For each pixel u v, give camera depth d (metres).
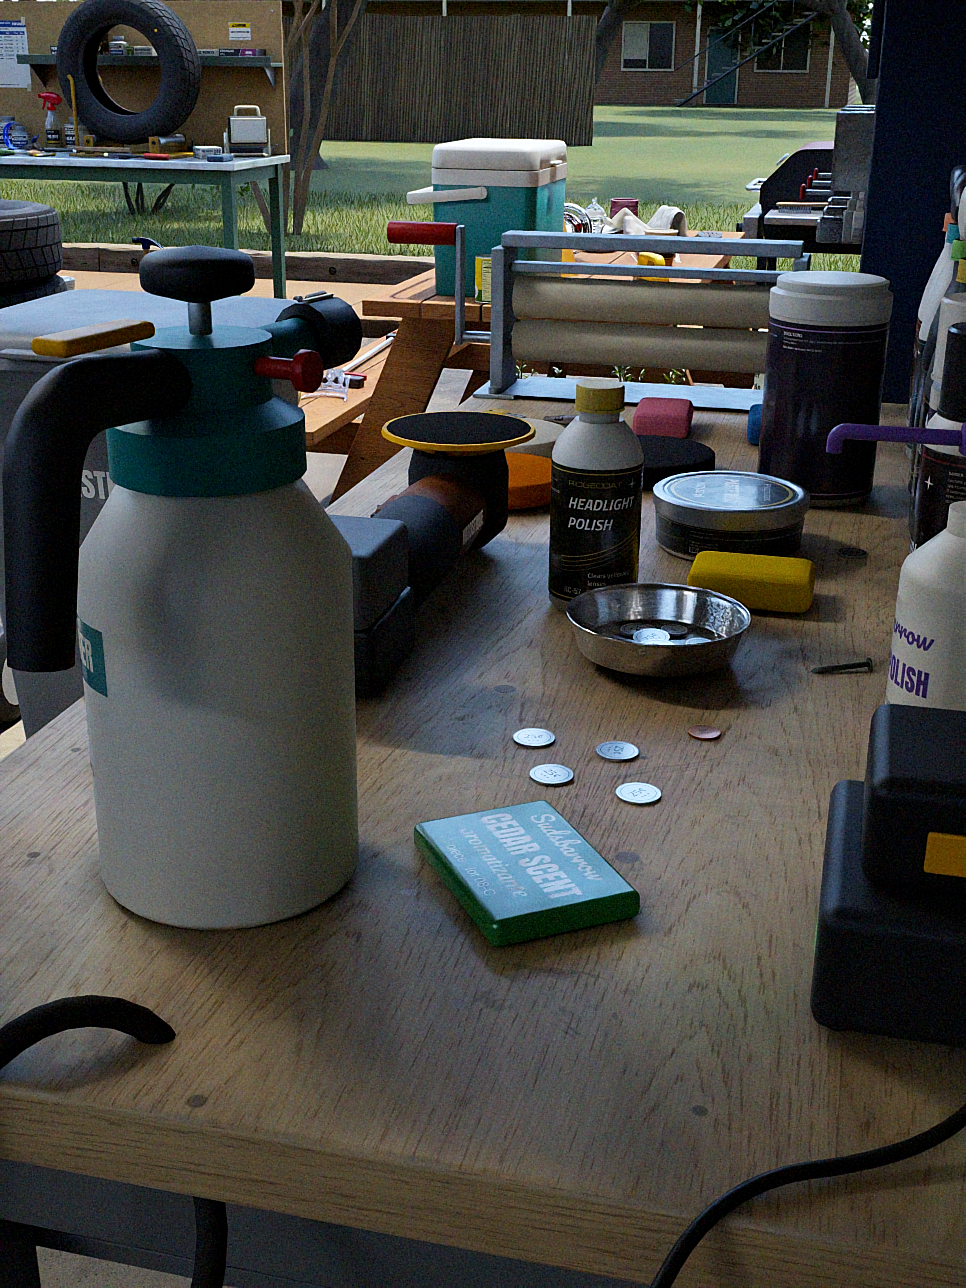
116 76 6.666
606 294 1.722
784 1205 0.523
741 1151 0.549
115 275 8.712
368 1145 0.550
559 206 3.700
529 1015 0.626
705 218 11.922
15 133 6.651
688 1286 0.531
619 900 0.689
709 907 0.707
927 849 0.590
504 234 1.730
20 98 6.812
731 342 1.708
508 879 0.702
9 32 6.716
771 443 1.351
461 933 0.684
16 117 6.848
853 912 0.591
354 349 0.730
